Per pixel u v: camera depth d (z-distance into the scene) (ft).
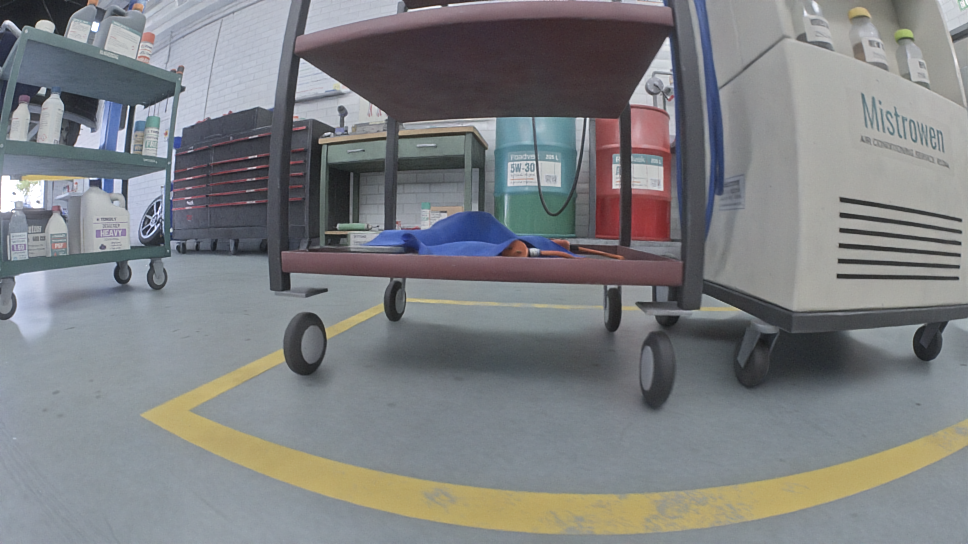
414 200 9.991
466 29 1.399
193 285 3.964
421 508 0.845
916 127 0.990
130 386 1.168
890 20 1.239
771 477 0.837
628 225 2.635
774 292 1.361
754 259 1.553
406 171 9.951
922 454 0.632
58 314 1.886
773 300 1.367
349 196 10.117
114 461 0.675
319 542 0.664
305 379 1.623
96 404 0.926
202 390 1.318
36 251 1.950
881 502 0.545
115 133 9.084
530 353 2.171
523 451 1.149
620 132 2.597
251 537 0.619
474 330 2.659
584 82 1.968
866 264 1.119
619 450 1.127
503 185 7.732
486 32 1.428
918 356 1.362
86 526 0.392
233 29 10.431
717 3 1.622
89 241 2.478
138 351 1.585
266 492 0.800
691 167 1.277
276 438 1.085
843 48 1.366
